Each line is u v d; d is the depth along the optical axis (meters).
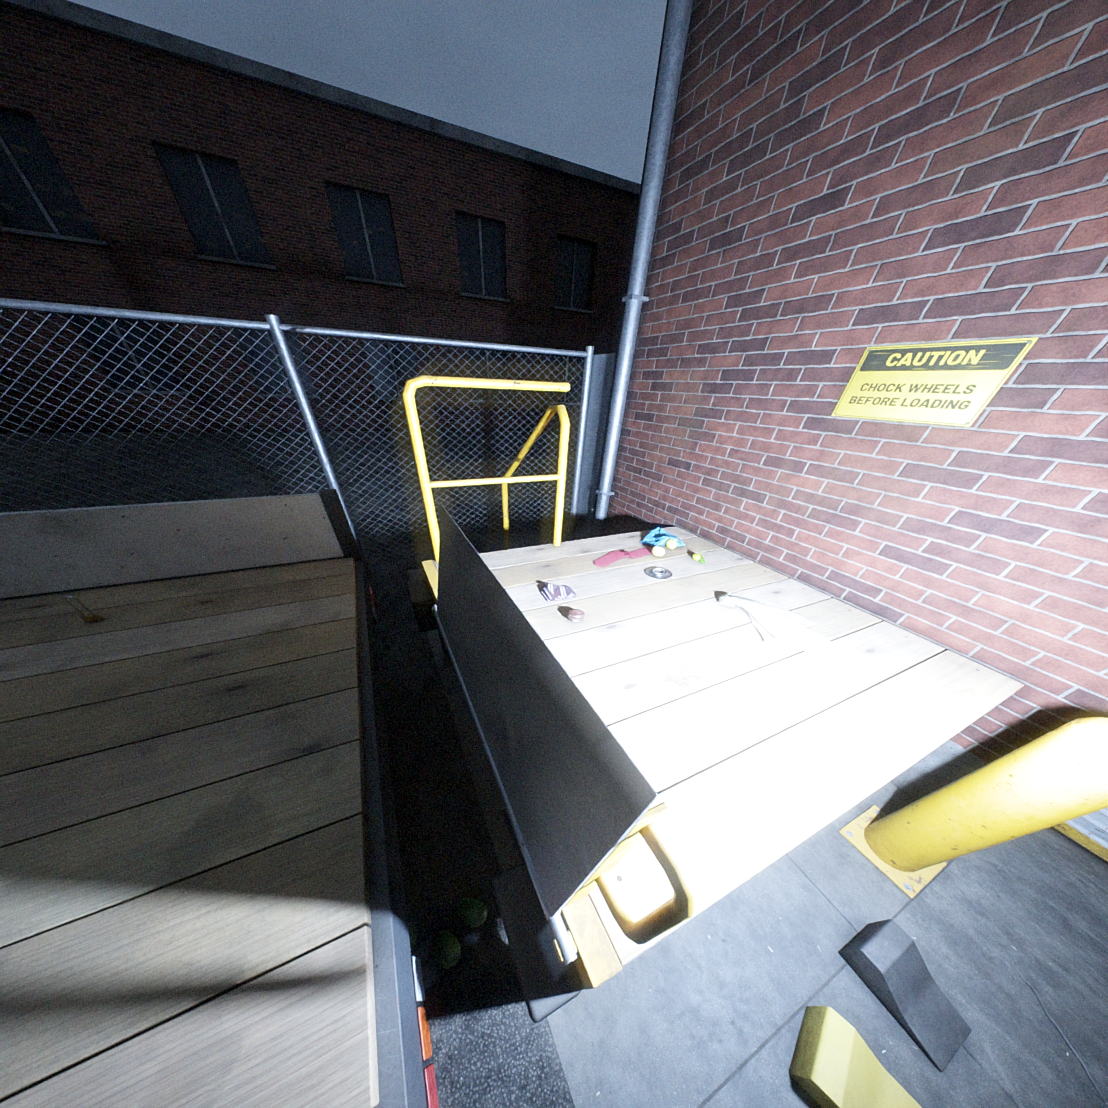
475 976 1.008
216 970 0.518
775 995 1.000
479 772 1.536
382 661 2.114
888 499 1.329
